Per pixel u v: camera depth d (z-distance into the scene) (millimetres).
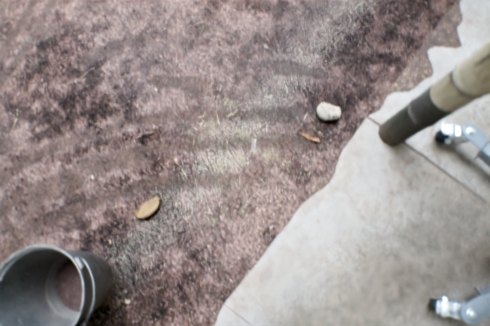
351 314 914
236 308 917
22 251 731
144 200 1009
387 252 966
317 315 912
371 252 965
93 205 1002
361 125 1095
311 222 992
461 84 675
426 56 1184
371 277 944
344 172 1041
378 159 1055
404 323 906
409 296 928
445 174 1042
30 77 1140
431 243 974
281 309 917
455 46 1200
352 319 909
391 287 936
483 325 905
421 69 1167
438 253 965
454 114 1108
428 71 1165
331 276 945
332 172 1046
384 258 960
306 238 977
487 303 829
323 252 965
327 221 993
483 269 952
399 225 991
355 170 1043
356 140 1075
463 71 661
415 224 991
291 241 974
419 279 943
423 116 836
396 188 1026
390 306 920
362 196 1018
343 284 937
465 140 985
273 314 912
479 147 958
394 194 1020
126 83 1134
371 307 919
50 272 892
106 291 884
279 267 952
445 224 992
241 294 928
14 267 747
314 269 951
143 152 1055
